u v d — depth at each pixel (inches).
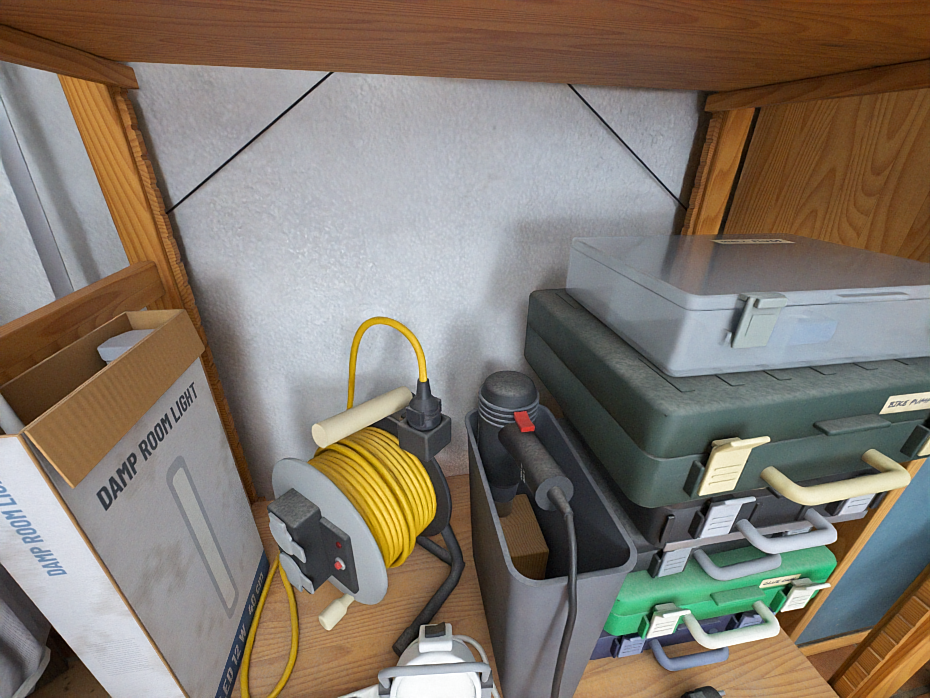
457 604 22.50
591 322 15.72
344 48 13.96
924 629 15.92
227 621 18.68
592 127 23.78
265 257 23.54
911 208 17.82
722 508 14.01
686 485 11.68
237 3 9.74
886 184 18.63
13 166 17.68
